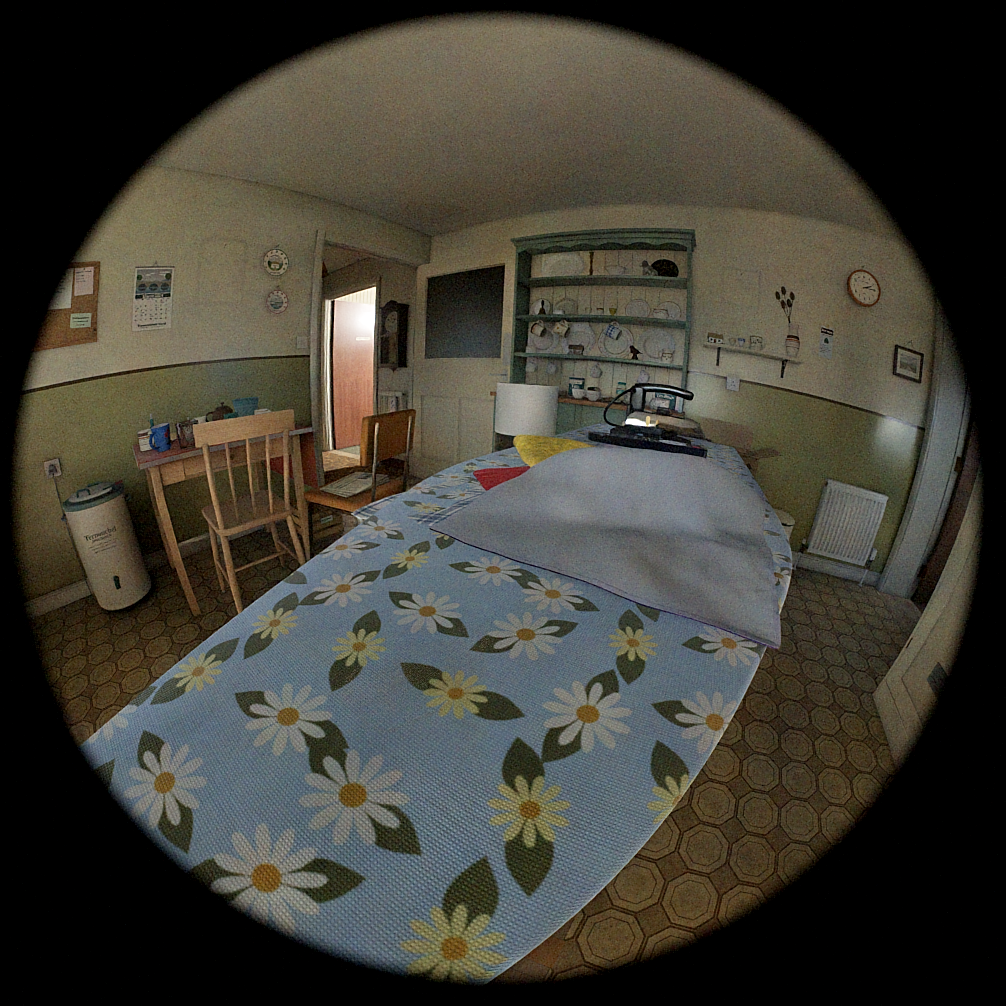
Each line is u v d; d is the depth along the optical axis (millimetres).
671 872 464
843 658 1029
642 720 100
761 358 1738
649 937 320
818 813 472
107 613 1014
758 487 400
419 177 1665
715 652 129
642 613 159
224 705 88
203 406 1601
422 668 123
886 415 1318
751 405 1860
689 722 96
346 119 977
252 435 1067
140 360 1186
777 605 151
